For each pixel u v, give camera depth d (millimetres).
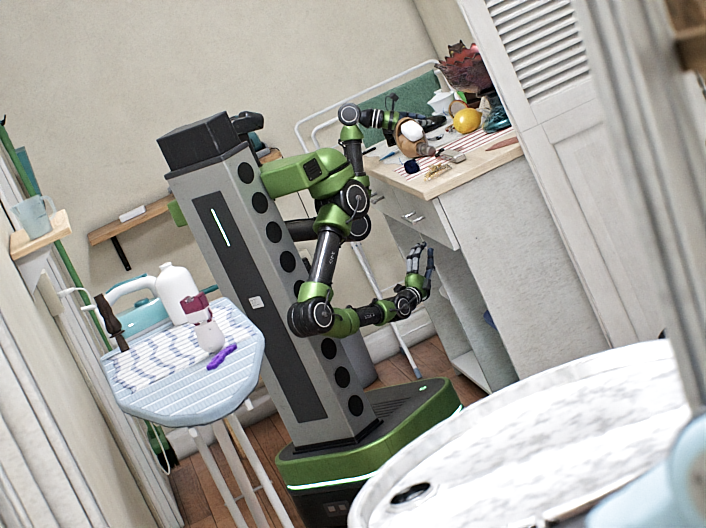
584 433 2807
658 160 1416
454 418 3070
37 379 3497
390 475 2973
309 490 5498
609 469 2623
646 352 2994
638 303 5096
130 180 6974
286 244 5343
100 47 6897
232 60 6985
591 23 1425
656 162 1417
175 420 3841
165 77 6951
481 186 5243
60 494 3104
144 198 6991
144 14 6910
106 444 4595
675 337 1447
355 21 7046
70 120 6910
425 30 7095
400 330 7204
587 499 2488
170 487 6724
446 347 6550
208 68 6974
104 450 4413
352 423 5396
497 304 5293
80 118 6915
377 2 7052
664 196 1418
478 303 5916
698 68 1437
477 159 5315
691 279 1424
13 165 6893
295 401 5468
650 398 2826
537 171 5011
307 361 5371
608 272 5077
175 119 6976
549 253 5301
